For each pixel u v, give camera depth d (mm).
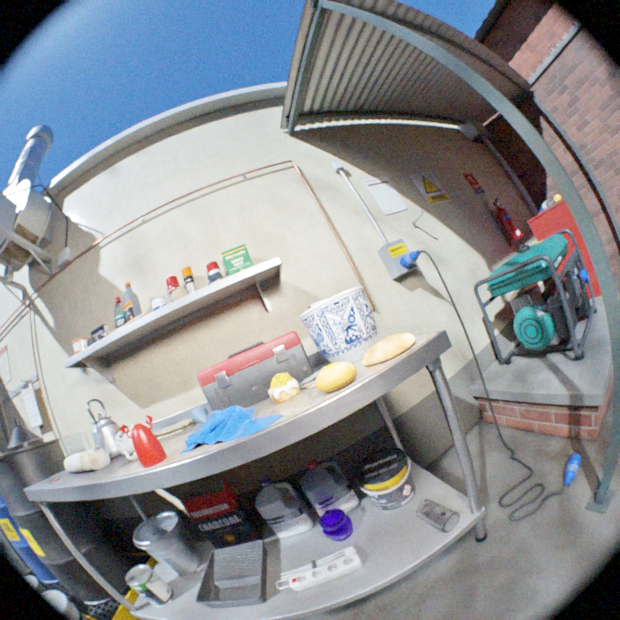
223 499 706
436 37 587
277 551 606
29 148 632
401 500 646
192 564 508
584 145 733
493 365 1164
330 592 344
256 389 742
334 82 1021
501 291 967
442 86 1133
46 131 757
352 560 459
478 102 1340
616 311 185
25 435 427
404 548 437
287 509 717
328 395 448
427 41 283
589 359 500
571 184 216
